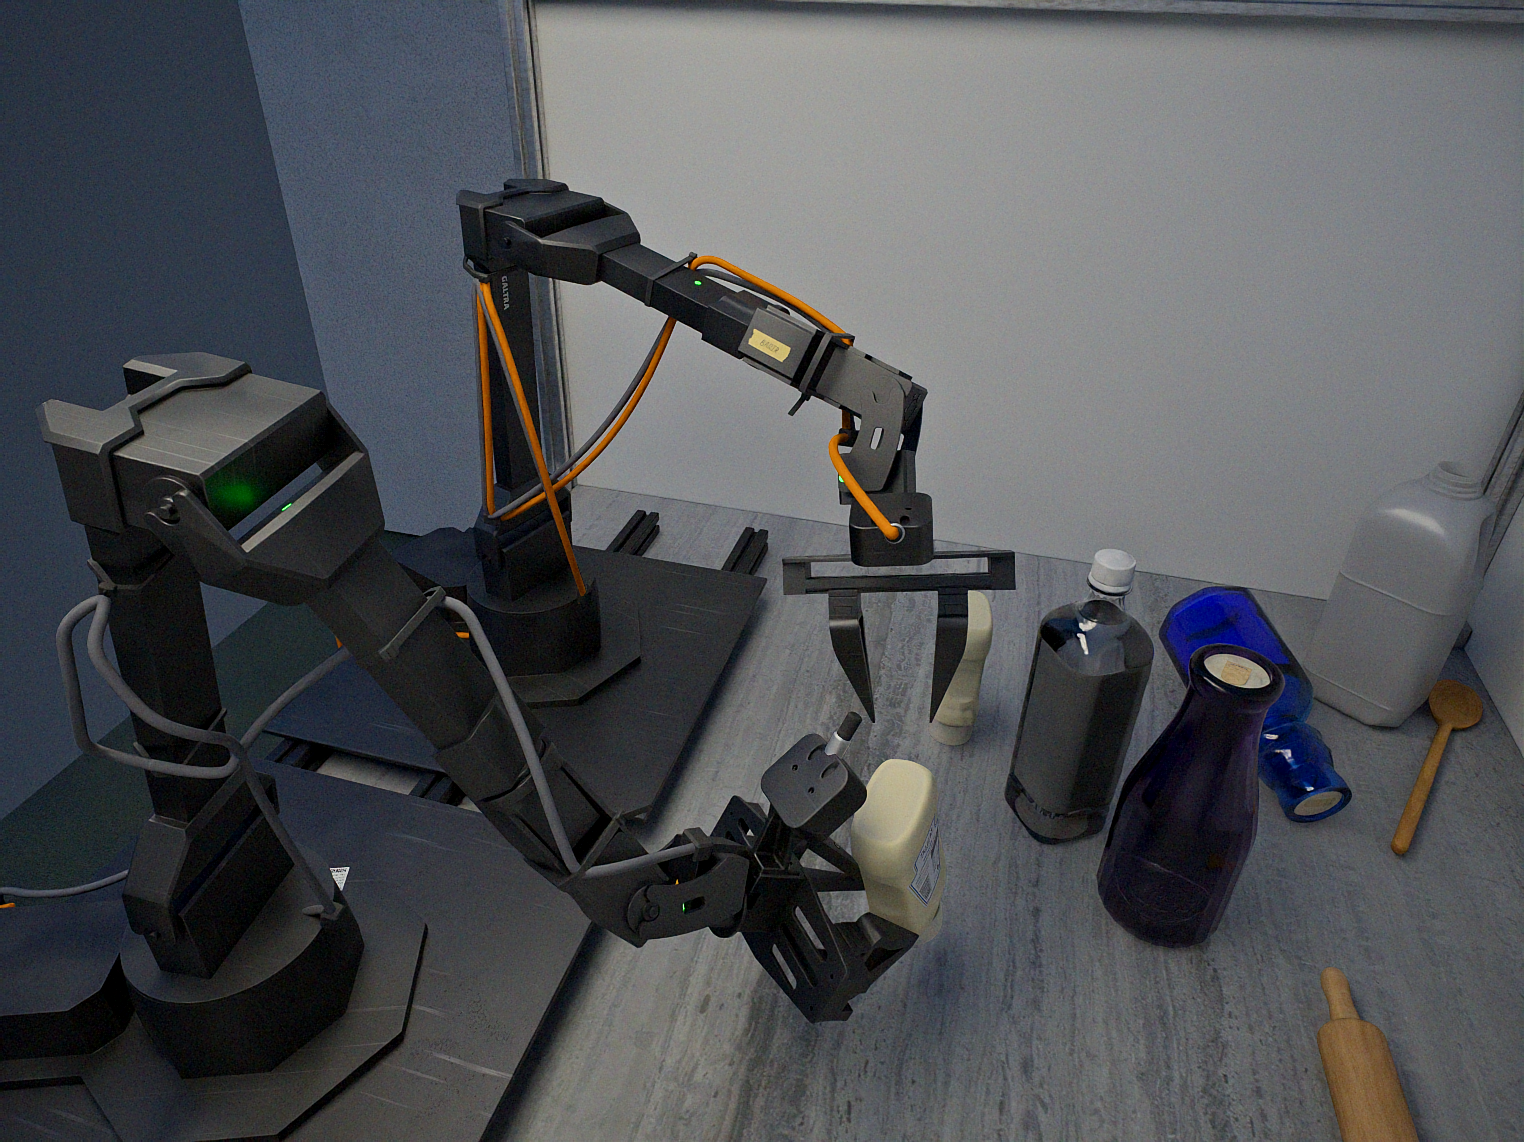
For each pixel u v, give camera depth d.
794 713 0.971
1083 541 1.205
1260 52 0.906
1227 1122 0.637
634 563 1.134
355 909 0.713
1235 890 0.796
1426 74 0.881
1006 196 1.030
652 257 0.718
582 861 0.509
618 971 0.724
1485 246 0.934
